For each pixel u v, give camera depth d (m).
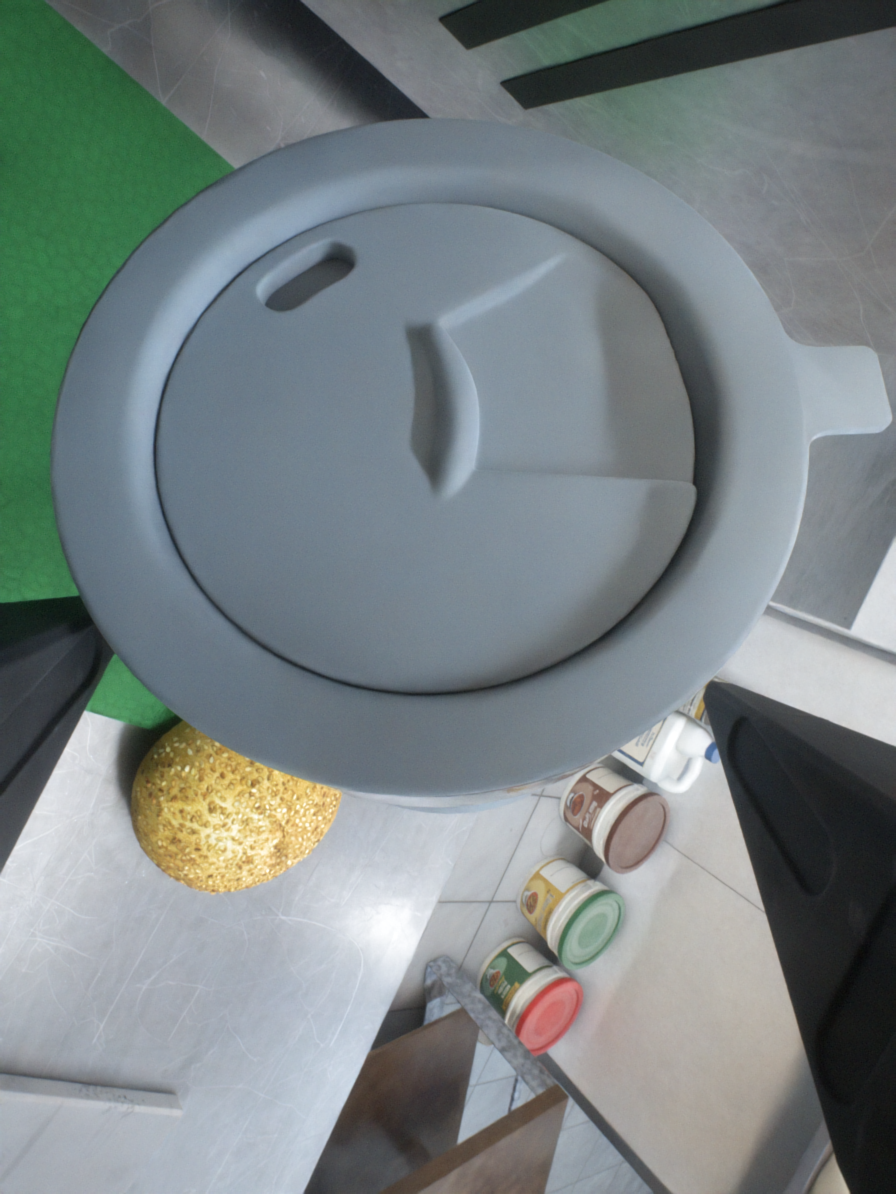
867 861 0.066
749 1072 1.650
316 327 0.091
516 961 1.942
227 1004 0.316
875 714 1.672
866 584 1.677
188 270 0.090
